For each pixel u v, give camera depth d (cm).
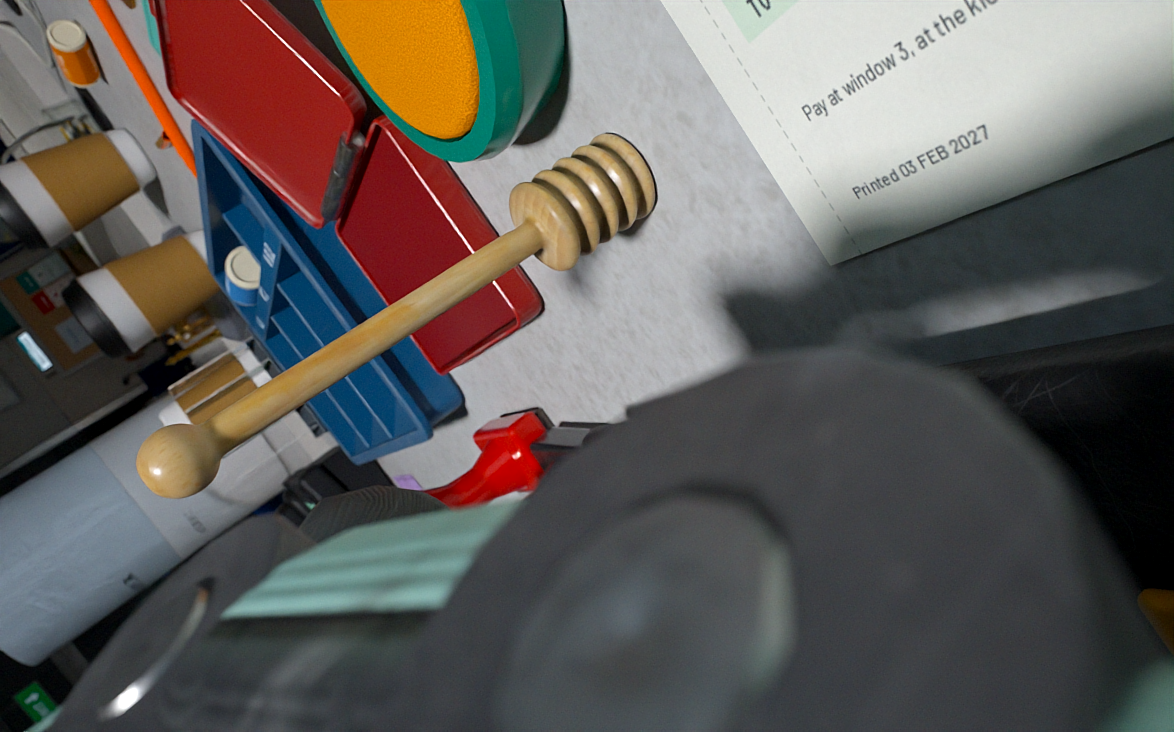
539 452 28.4
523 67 15.9
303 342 49.9
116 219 90.9
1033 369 10.3
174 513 108.4
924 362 14.7
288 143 29.0
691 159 16.2
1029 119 10.6
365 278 35.9
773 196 15.1
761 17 12.8
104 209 62.8
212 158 37.7
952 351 14.0
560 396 28.6
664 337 21.0
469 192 24.5
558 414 29.8
